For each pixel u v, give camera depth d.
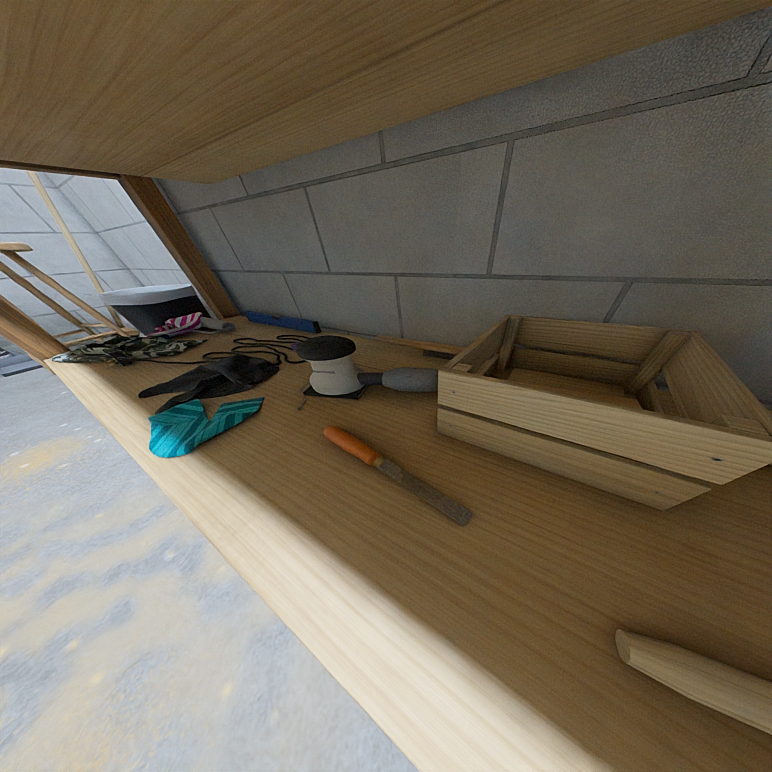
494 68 0.243
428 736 0.141
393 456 0.326
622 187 0.317
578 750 0.135
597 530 0.234
